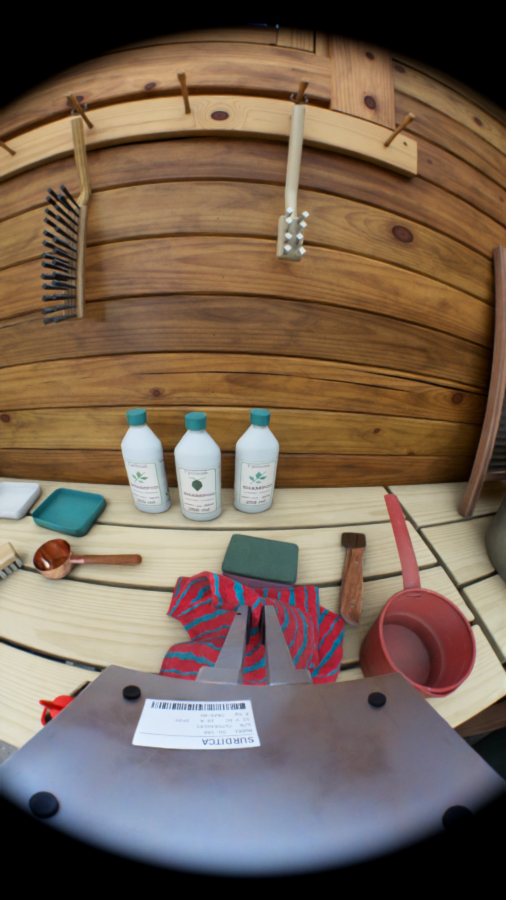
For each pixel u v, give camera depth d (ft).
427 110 0.462
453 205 0.791
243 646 0.347
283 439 1.502
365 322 1.175
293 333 1.195
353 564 1.012
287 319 1.157
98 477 1.543
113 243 0.887
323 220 0.902
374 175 0.756
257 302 1.106
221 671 0.259
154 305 1.069
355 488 1.665
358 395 1.388
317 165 0.745
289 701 0.187
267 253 0.986
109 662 0.627
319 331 1.195
